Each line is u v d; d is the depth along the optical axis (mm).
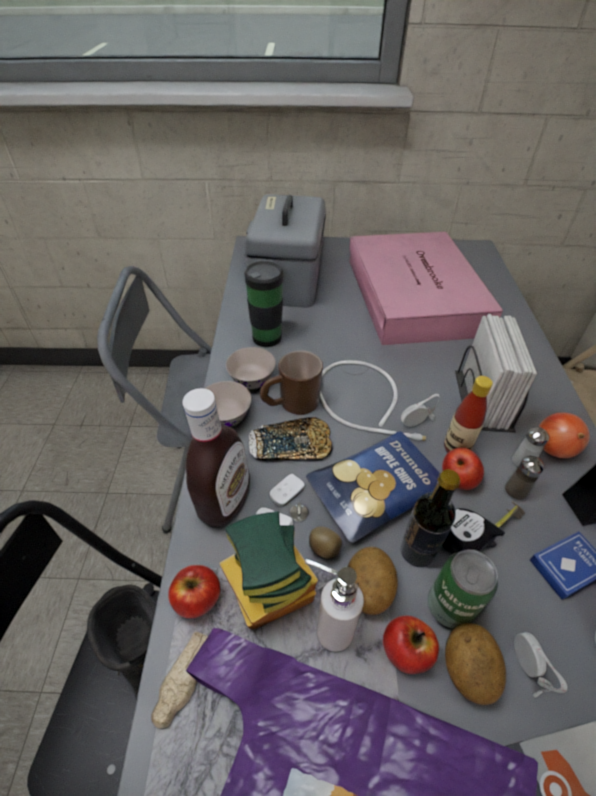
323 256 1296
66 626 1315
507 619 633
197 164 1442
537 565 678
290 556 547
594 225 1556
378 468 748
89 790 720
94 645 693
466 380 939
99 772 736
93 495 1613
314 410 898
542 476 796
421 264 1130
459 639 568
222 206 1538
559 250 1626
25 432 1805
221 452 635
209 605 608
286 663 580
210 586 607
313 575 614
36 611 1342
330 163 1433
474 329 1032
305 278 1065
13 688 1206
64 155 1427
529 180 1455
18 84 1290
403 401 916
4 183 1492
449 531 619
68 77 1296
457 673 548
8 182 1489
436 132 1362
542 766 517
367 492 720
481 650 550
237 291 1175
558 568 664
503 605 646
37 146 1409
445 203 1515
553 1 1134
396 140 1381
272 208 1118
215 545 707
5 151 1420
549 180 1453
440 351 1020
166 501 1599
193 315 1864
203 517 695
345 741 530
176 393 1323
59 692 1201
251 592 535
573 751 526
